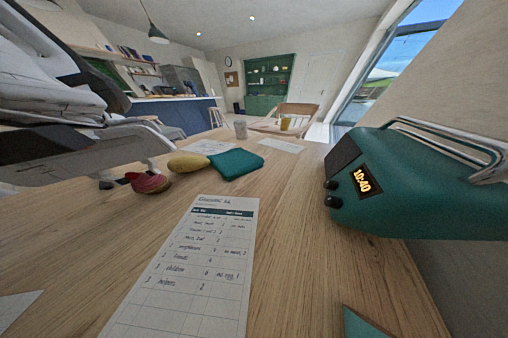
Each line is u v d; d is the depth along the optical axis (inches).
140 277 4.92
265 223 6.97
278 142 18.37
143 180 7.93
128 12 75.30
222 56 141.60
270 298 4.42
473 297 4.21
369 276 4.94
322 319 4.01
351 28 87.98
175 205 8.13
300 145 17.36
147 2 67.19
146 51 105.53
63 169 5.78
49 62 6.05
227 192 9.18
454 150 4.36
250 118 160.31
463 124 6.94
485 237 2.89
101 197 8.80
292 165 12.56
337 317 4.04
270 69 130.70
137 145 6.83
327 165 10.07
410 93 12.84
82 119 5.62
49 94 3.91
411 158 4.20
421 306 4.24
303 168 12.05
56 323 3.96
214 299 4.38
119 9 72.59
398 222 3.81
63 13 62.85
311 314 4.10
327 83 119.70
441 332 3.78
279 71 125.29
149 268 5.17
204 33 102.08
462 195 2.72
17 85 3.46
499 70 6.55
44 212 7.70
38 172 5.43
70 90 4.31
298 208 7.87
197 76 131.43
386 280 4.83
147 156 7.29
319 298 4.42
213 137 20.75
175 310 4.16
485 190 2.82
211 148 16.47
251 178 10.67
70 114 5.21
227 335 3.73
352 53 97.27
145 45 103.50
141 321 3.96
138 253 5.69
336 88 119.77
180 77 117.65
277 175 11.04
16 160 3.70
